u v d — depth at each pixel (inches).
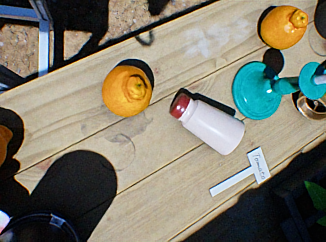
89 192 13.88
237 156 16.61
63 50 45.15
